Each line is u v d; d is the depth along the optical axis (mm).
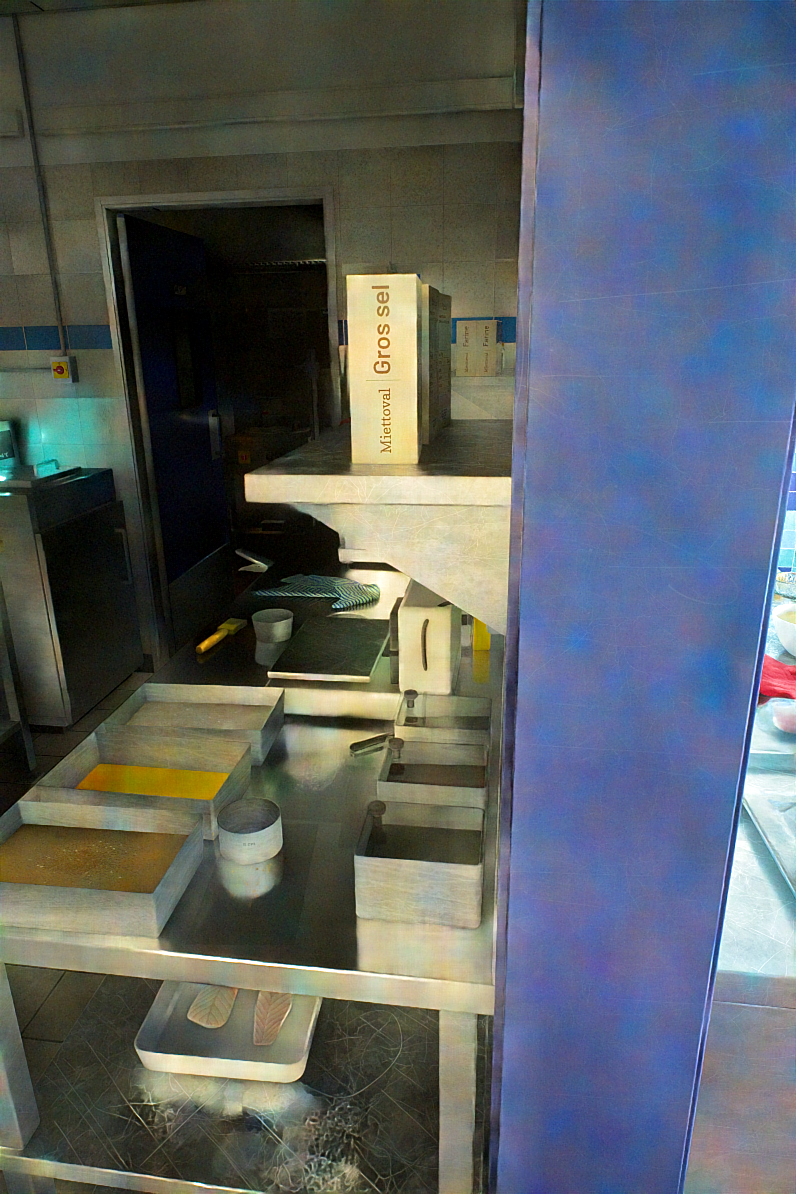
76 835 960
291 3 2750
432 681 1249
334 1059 1111
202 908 883
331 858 965
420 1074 1086
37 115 2952
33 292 3220
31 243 3156
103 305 3195
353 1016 1181
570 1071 646
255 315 5985
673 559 495
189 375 5507
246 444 5569
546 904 595
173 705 1301
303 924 856
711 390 459
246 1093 1063
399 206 2912
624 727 538
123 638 3493
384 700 1272
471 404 3108
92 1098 1059
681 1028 614
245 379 6158
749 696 517
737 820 560
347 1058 1112
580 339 461
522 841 580
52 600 2938
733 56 405
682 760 539
